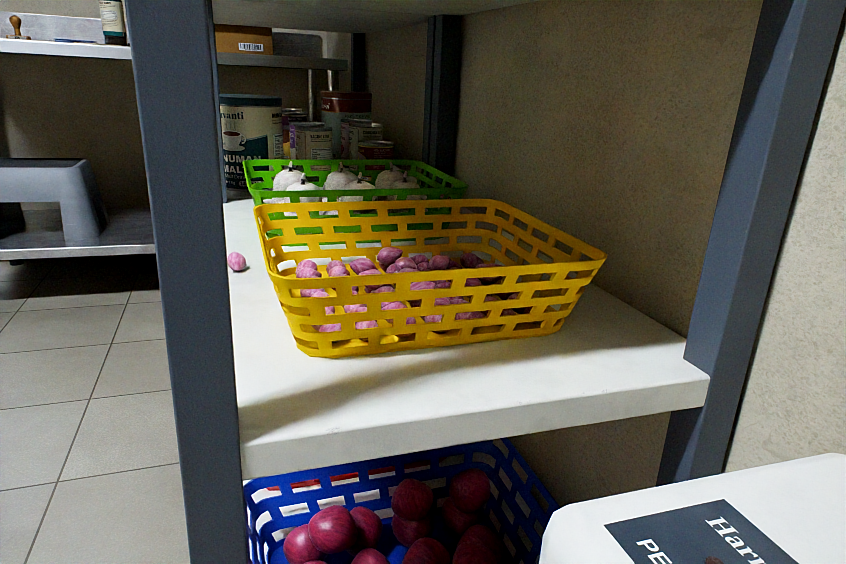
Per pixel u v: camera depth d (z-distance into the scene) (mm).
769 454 490
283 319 557
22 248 1764
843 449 430
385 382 453
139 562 940
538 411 442
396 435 409
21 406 1336
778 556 278
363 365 477
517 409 435
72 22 2049
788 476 336
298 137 1175
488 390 449
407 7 925
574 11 712
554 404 445
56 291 1983
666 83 573
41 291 1978
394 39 1443
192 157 306
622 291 658
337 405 420
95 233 1904
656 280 604
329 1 896
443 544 811
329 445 394
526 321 529
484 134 979
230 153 1073
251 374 456
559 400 445
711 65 520
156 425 1287
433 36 1060
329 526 711
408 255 767
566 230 759
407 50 1349
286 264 710
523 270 490
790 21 401
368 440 403
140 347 1628
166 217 312
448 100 1061
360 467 826
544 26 779
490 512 878
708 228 534
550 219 795
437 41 1040
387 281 455
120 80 2168
